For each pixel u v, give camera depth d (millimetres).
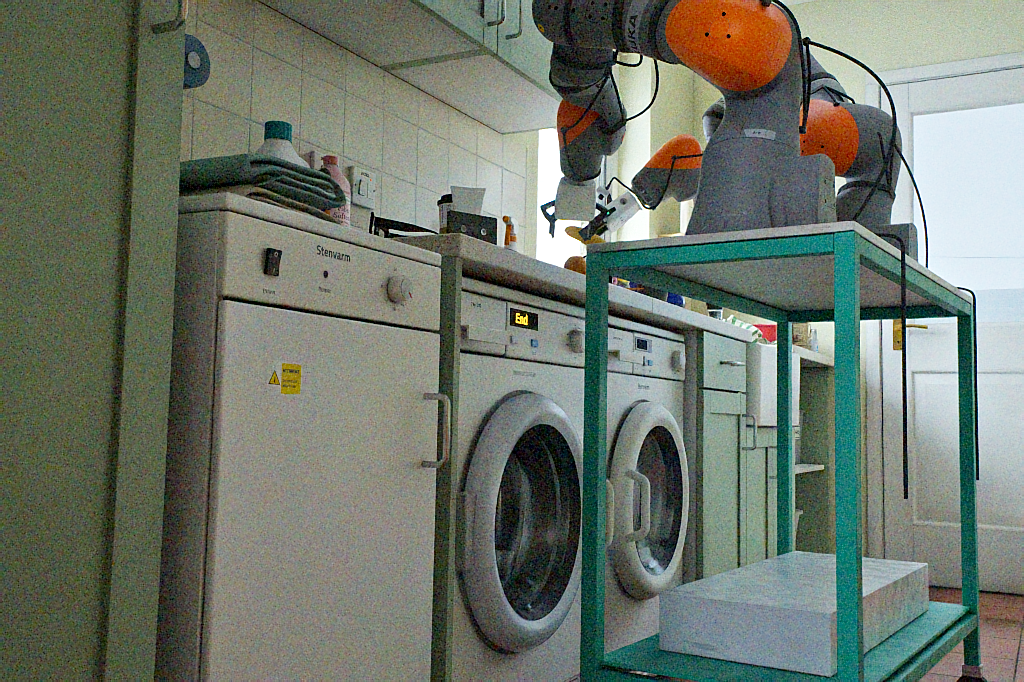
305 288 1221
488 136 2893
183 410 1112
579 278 1932
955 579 3960
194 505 1094
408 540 1403
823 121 2318
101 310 972
